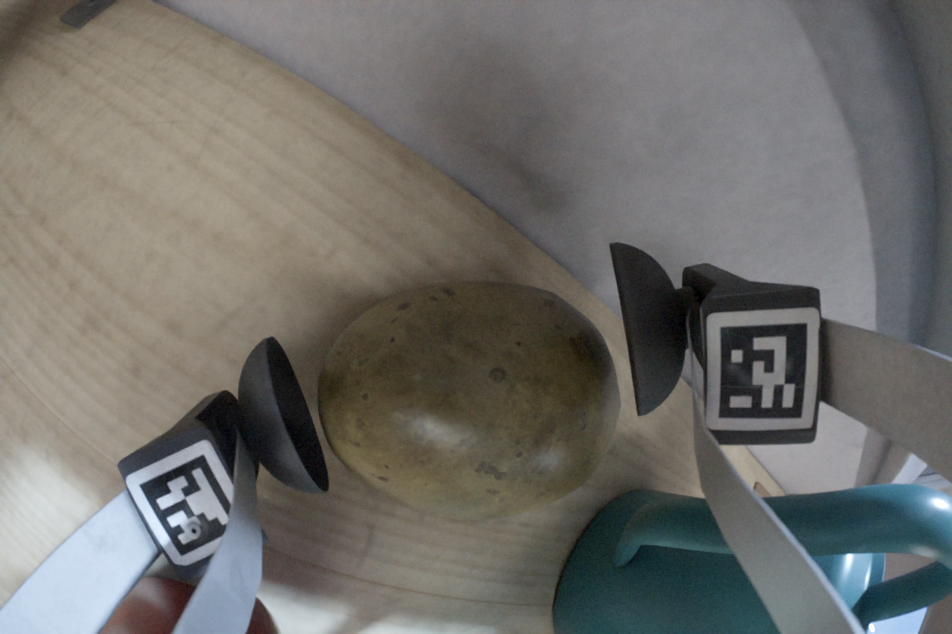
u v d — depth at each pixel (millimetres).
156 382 87
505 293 91
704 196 117
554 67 100
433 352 73
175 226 96
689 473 230
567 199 152
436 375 70
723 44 66
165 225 94
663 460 211
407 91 130
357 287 129
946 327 50
